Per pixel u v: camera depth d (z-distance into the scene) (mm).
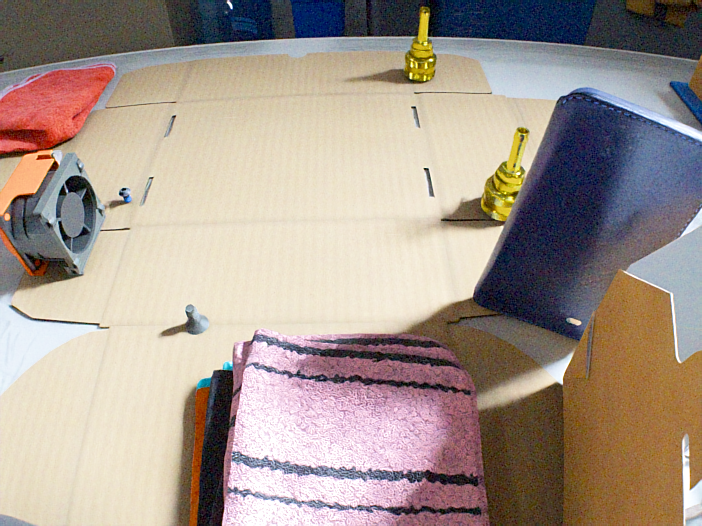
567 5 1729
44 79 513
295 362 269
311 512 221
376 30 1905
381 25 1884
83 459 266
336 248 362
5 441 269
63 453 267
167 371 302
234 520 214
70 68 534
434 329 319
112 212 390
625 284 204
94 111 487
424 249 360
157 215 387
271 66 525
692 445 123
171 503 252
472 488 230
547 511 245
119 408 286
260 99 485
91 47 1835
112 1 1689
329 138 442
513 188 353
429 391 261
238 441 238
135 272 351
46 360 306
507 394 289
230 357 308
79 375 300
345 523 217
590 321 250
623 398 191
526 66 531
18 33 1739
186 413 285
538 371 298
